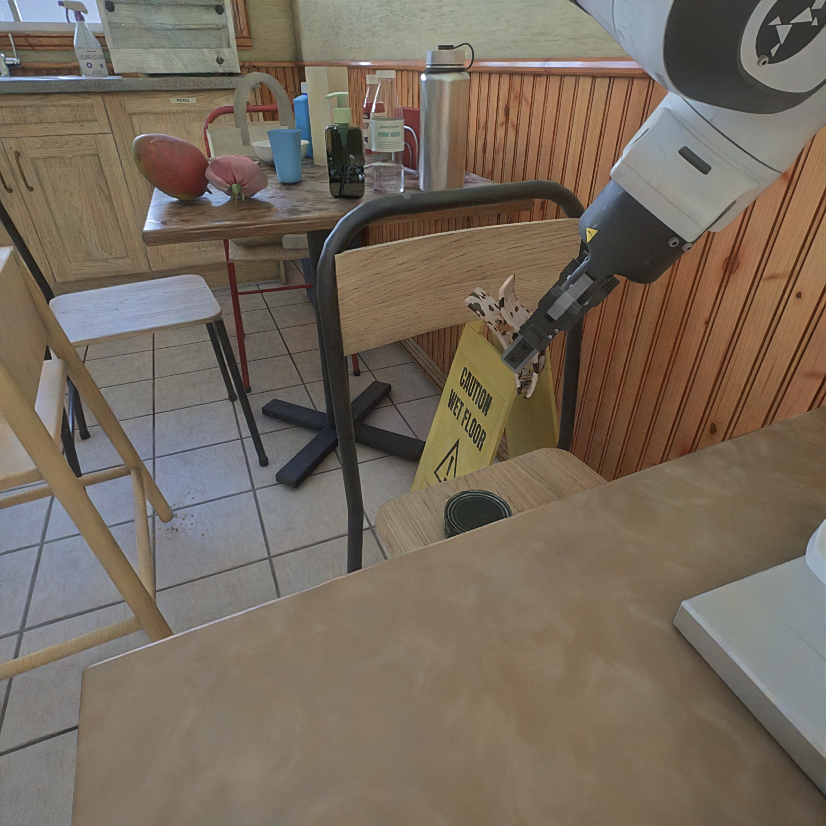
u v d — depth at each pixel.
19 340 0.740
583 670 0.226
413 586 0.262
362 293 0.590
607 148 0.906
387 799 0.187
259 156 1.314
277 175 1.131
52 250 2.252
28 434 0.655
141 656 0.232
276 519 1.319
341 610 0.251
